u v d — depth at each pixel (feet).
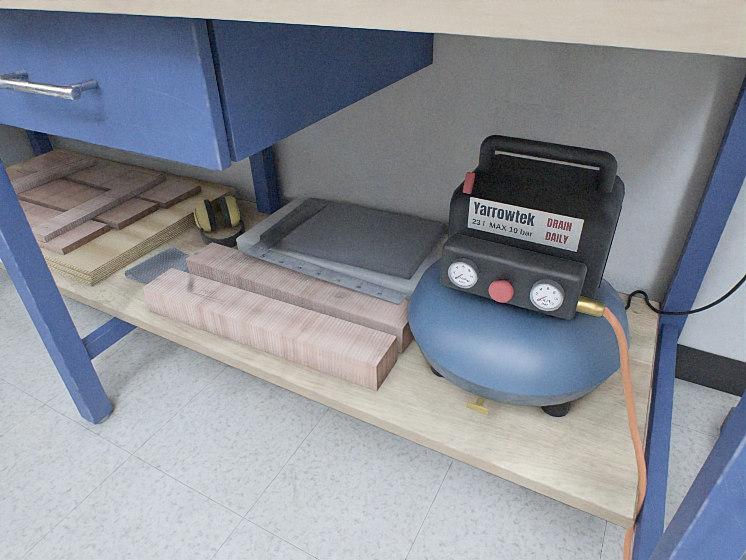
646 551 2.280
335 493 3.264
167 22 1.482
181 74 1.560
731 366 3.785
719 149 3.002
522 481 2.550
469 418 2.840
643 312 3.596
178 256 4.259
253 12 1.164
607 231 2.252
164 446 3.578
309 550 2.960
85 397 3.549
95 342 3.550
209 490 3.290
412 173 4.252
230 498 3.242
